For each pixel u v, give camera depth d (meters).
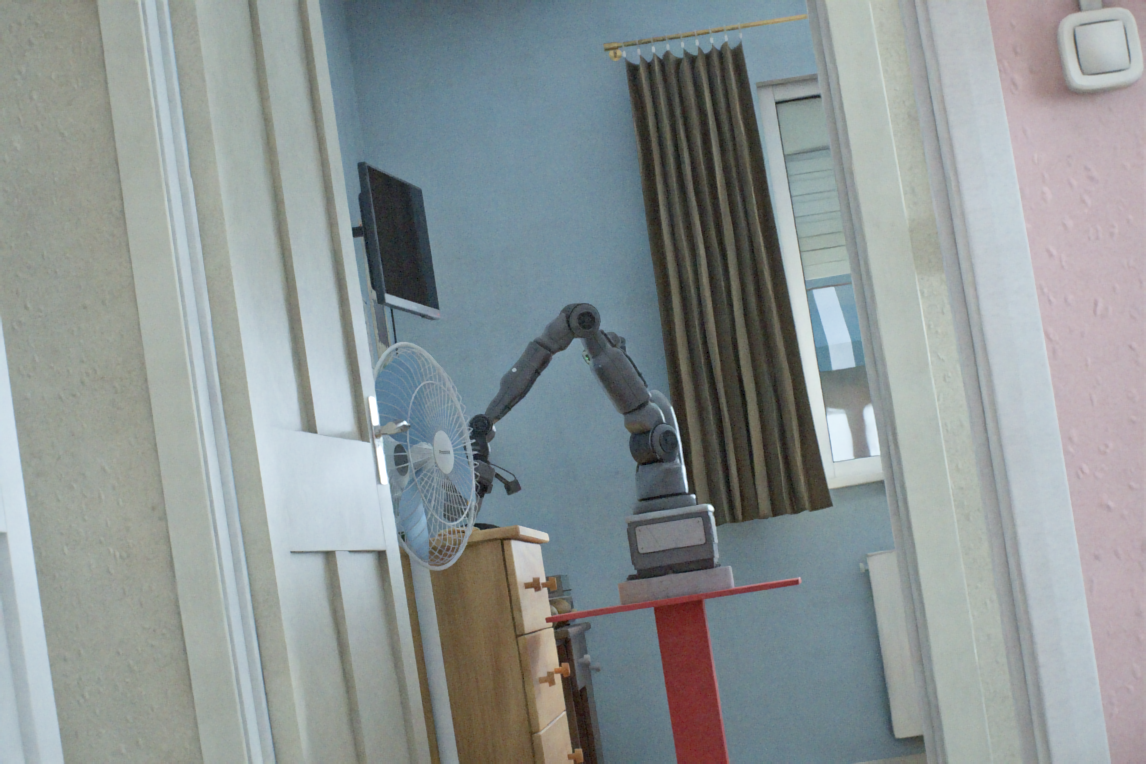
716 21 8.504
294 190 4.410
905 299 3.700
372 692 4.440
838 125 3.776
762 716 8.341
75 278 3.777
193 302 3.826
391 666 4.618
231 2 4.239
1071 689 2.417
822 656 8.345
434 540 5.388
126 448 3.756
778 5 8.497
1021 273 2.446
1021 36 2.476
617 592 8.393
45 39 3.804
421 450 5.071
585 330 5.652
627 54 8.511
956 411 3.699
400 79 8.544
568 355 8.453
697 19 8.507
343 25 8.476
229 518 3.820
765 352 8.299
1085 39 2.443
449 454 5.097
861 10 3.732
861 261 3.753
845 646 8.343
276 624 3.879
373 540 4.575
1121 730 2.426
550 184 8.494
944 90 2.467
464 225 8.500
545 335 5.645
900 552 3.767
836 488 8.373
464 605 5.395
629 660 8.376
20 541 2.437
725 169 8.387
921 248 3.717
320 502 4.235
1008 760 3.661
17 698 2.374
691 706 5.657
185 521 3.731
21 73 3.803
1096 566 2.438
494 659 5.384
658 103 8.371
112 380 3.764
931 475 3.681
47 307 3.776
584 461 8.427
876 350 3.734
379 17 8.562
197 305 3.844
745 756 8.335
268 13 4.425
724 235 8.276
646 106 8.342
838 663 8.341
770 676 8.349
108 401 3.762
